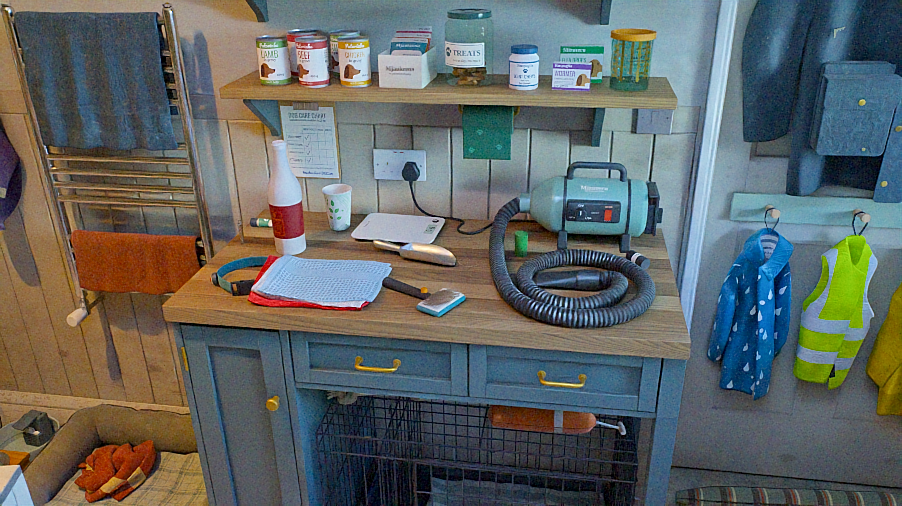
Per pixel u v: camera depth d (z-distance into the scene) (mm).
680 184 1875
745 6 1765
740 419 2261
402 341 1547
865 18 1684
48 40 1874
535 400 1556
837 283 1940
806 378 2070
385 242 1786
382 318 1518
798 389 2191
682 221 1916
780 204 1940
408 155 1951
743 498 2166
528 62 1624
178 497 2200
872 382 2149
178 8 1891
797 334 2123
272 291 1578
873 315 1968
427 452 2390
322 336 1575
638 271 1619
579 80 1632
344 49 1671
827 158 1841
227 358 1657
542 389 1542
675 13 1704
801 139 1781
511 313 1529
